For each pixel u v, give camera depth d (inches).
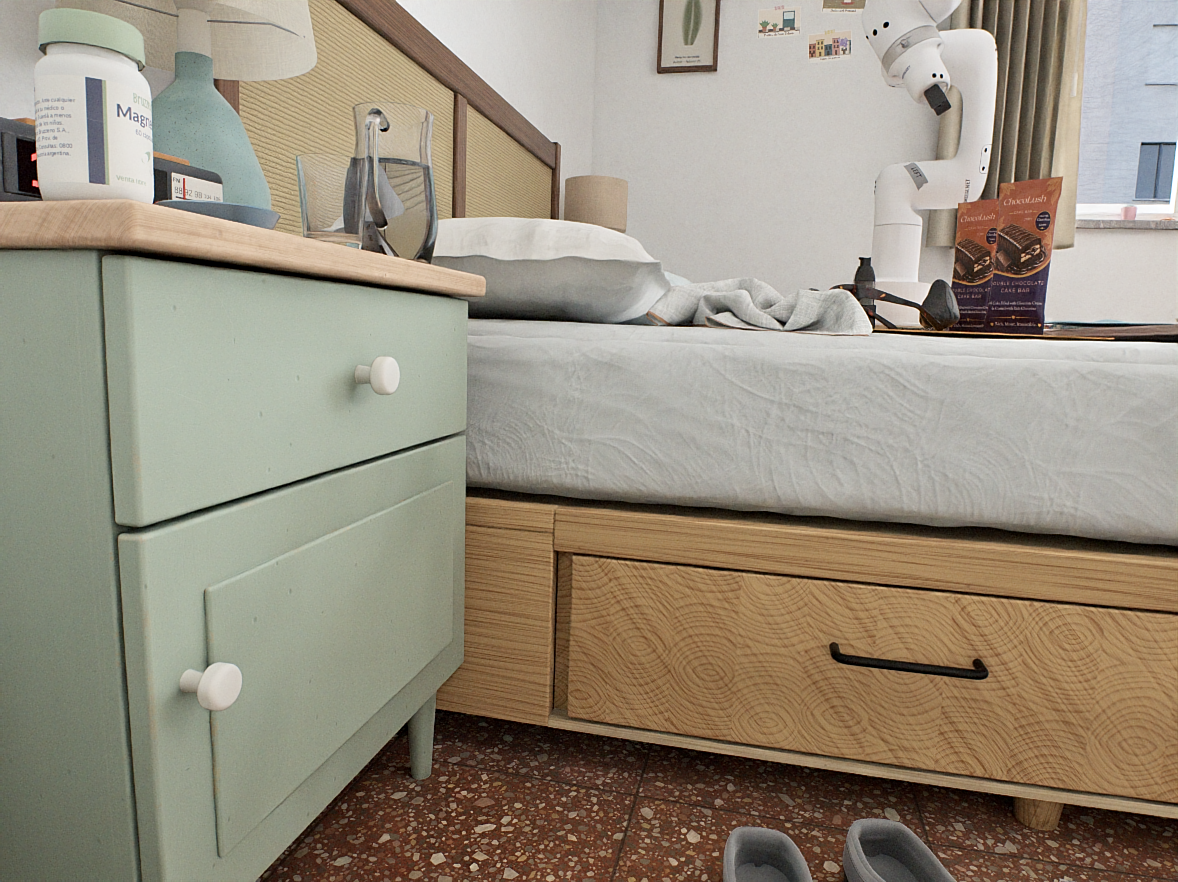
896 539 29.33
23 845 16.89
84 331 14.60
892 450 29.93
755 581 30.76
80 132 14.08
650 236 110.81
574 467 33.05
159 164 20.17
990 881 27.39
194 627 16.59
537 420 33.18
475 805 31.05
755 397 30.88
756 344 31.50
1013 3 89.67
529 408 33.20
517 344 33.13
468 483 35.67
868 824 27.31
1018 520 29.41
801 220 105.68
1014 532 32.61
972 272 42.39
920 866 26.36
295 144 40.03
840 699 30.57
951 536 31.58
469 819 30.13
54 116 13.99
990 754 29.46
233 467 17.53
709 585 31.22
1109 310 98.17
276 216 18.50
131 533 15.15
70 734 16.07
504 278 35.52
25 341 14.97
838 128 103.00
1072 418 28.26
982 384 28.85
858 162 102.98
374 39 46.96
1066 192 94.22
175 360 15.56
